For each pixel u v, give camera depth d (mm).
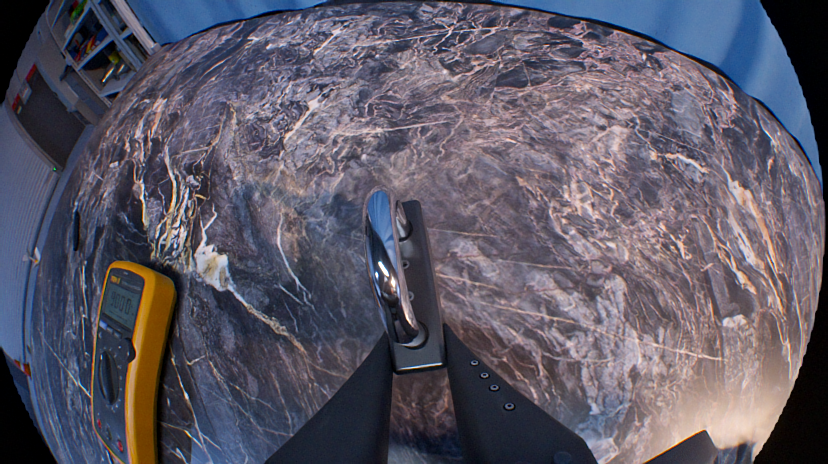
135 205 260
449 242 183
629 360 135
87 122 2387
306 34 322
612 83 215
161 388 171
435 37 272
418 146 217
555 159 194
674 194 167
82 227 280
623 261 158
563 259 166
